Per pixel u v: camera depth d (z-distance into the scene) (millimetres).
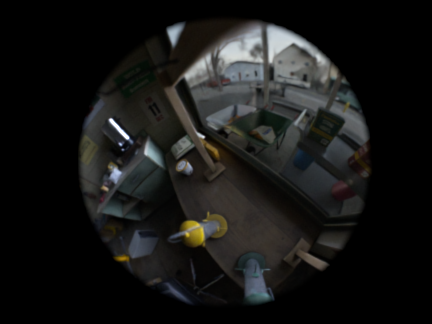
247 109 1446
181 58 67
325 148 285
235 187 546
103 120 325
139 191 685
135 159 558
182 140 879
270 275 175
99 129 322
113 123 366
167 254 645
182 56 62
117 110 414
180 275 449
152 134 915
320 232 219
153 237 724
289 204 394
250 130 1225
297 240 254
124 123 555
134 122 650
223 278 437
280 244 276
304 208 320
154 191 849
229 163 670
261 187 506
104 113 303
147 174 686
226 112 1559
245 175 581
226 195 526
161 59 308
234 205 478
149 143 784
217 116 1498
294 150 389
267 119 1222
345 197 236
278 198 437
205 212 481
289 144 1368
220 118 1541
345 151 224
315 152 276
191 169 676
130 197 755
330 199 349
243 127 1142
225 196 523
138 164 569
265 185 507
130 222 894
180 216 1013
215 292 303
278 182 451
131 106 521
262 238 326
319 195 411
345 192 233
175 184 654
